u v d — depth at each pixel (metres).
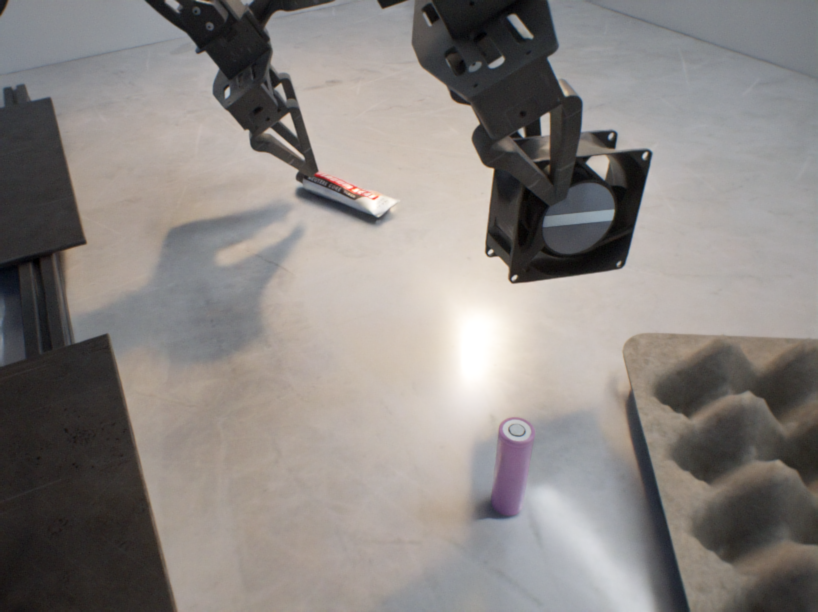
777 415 0.410
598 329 0.496
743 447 0.372
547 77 0.282
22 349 0.532
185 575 0.370
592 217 0.400
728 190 0.627
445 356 0.487
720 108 0.761
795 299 0.503
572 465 0.405
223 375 0.490
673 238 0.576
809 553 0.301
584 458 0.408
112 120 0.878
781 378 0.409
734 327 0.486
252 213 0.665
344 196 0.647
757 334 0.478
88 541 0.350
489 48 0.378
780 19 0.819
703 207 0.609
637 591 0.343
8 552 0.349
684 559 0.327
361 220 0.639
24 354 0.527
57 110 0.921
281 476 0.416
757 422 0.370
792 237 0.563
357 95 0.876
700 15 0.918
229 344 0.516
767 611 0.312
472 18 0.324
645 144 0.710
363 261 0.587
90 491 0.375
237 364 0.498
